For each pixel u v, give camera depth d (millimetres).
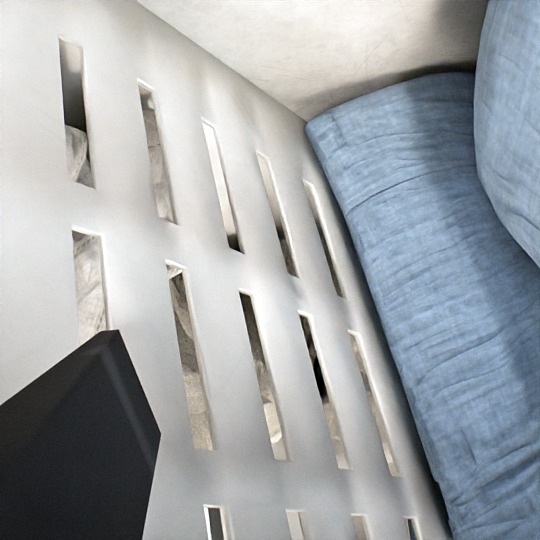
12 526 53
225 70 349
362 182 355
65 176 229
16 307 199
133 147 262
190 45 332
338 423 289
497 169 288
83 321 339
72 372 64
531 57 273
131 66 285
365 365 330
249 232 298
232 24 331
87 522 61
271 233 312
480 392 317
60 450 59
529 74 273
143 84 290
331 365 301
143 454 69
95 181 239
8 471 54
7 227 209
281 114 378
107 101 262
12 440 57
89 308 340
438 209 345
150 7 316
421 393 318
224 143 316
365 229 349
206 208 281
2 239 207
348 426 290
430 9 340
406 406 338
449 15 345
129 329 218
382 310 336
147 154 266
